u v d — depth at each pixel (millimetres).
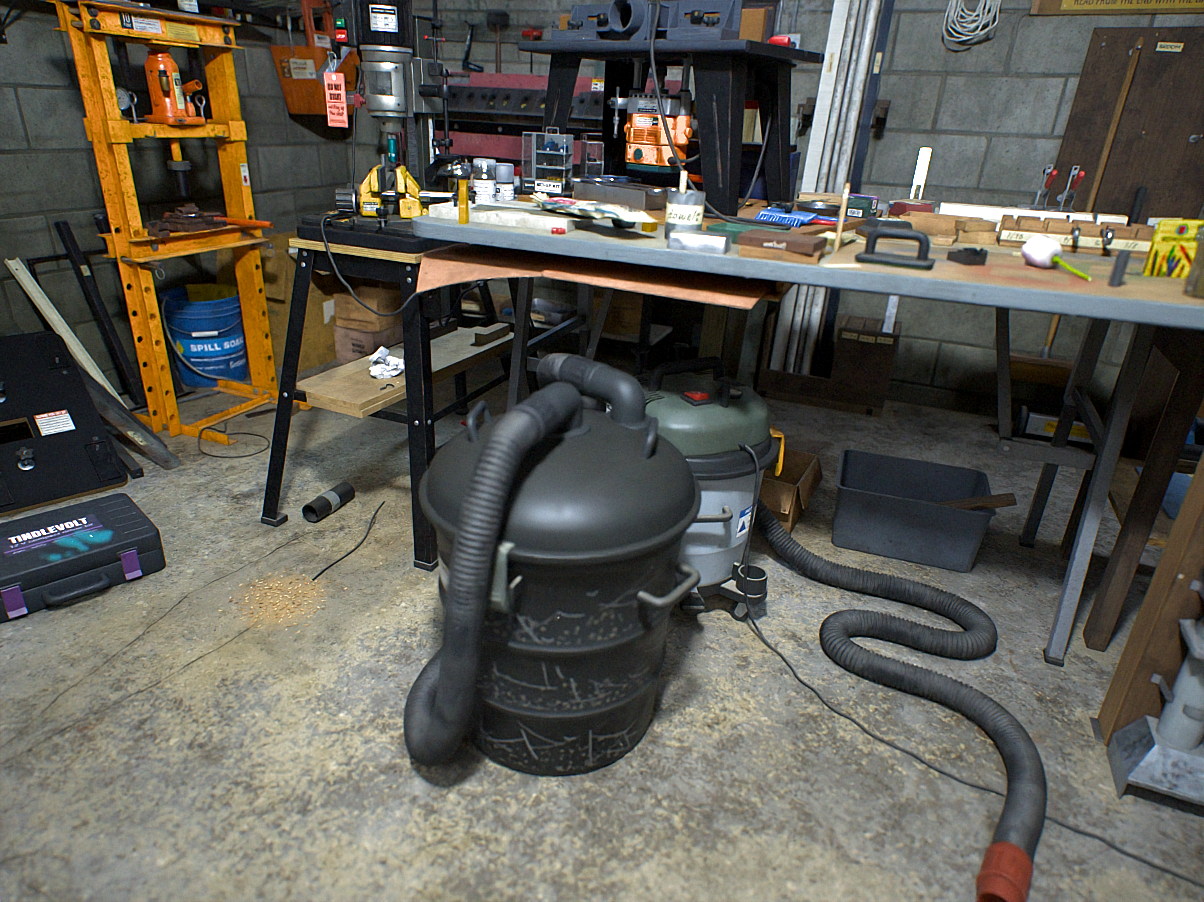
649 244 1491
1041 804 1378
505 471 1144
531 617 1279
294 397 2132
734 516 1786
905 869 1312
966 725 1629
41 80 2691
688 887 1262
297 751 1484
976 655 1812
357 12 1863
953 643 1801
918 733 1601
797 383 3354
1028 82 2878
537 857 1299
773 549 2244
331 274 3518
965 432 3158
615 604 1291
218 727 1532
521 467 1266
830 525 2391
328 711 1582
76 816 1339
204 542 2145
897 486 2417
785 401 3405
